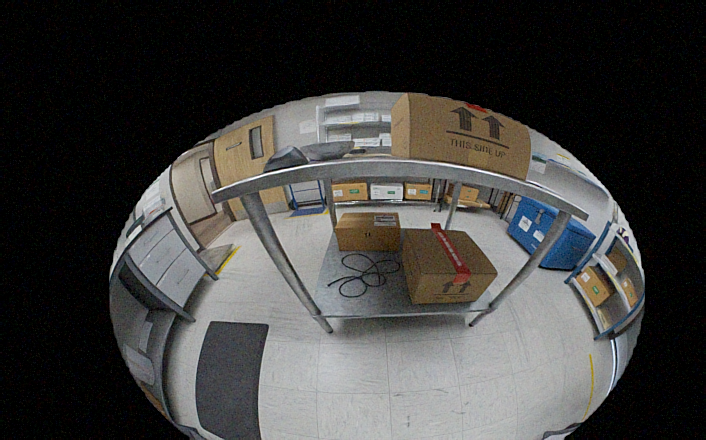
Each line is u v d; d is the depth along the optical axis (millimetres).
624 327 449
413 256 640
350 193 1749
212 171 1143
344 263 901
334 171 199
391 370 762
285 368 754
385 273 848
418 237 693
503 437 418
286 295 1070
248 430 455
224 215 2501
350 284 803
